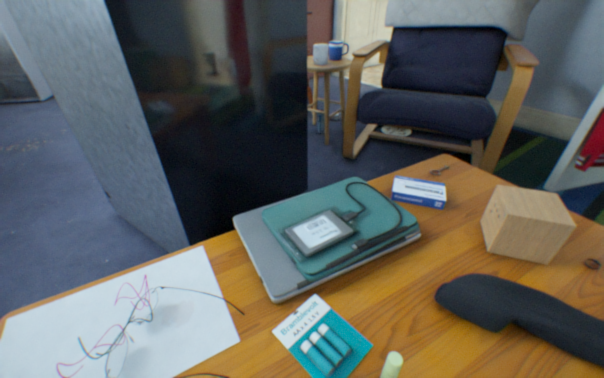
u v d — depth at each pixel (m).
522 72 1.054
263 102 0.901
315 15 2.734
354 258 0.470
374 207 0.563
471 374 0.353
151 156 0.701
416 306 0.429
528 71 1.049
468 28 1.459
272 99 0.930
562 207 0.468
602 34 1.465
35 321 0.425
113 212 1.259
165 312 0.431
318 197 0.594
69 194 1.383
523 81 1.051
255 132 0.917
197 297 0.451
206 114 0.743
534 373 0.352
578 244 0.523
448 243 0.533
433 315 0.417
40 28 0.734
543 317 0.395
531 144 1.681
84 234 1.147
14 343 0.398
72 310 0.438
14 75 2.469
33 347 0.393
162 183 0.744
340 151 1.680
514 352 0.372
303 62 0.996
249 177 0.968
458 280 0.431
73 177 1.512
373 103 1.307
